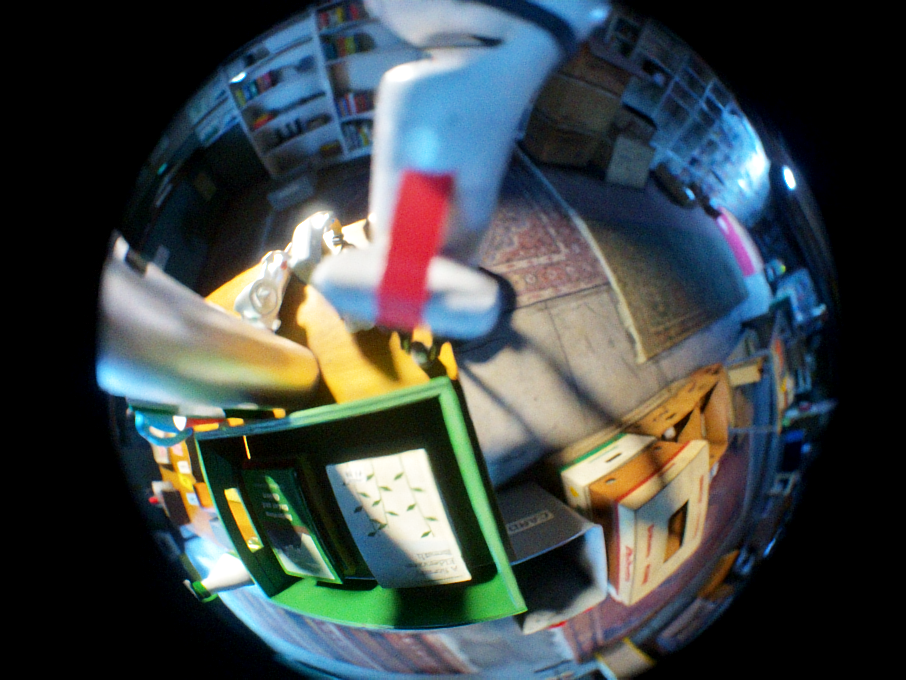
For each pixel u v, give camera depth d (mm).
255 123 582
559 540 428
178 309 62
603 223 1439
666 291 1343
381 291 85
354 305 90
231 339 124
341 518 220
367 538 162
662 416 798
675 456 459
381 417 268
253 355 152
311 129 984
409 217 78
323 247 240
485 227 112
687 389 907
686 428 774
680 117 996
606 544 458
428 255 83
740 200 2373
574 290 1234
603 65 513
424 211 78
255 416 238
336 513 221
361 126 1232
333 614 92
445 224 96
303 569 134
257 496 157
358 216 1265
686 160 1709
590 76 655
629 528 352
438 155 68
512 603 130
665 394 1096
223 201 1136
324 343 297
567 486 711
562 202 1447
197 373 82
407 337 226
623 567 332
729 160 1194
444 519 178
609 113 980
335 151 1340
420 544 167
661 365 1169
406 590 171
